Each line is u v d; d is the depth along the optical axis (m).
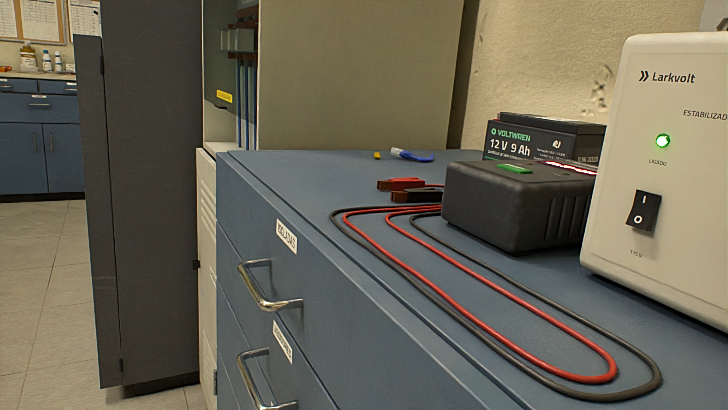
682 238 0.293
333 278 0.357
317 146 0.874
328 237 0.405
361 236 0.411
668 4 0.634
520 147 0.661
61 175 3.243
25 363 1.611
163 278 1.419
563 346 0.263
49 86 3.079
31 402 1.438
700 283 0.285
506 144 0.682
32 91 3.045
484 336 0.260
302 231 0.418
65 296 2.063
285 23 0.789
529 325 0.283
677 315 0.312
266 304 0.408
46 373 1.570
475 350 0.252
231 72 1.292
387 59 0.892
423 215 0.481
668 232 0.300
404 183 0.580
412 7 0.887
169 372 1.507
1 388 1.486
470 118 0.996
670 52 0.294
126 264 1.360
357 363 0.328
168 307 1.449
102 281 1.344
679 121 0.291
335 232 0.416
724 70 0.268
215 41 1.253
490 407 0.212
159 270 1.407
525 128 0.652
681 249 0.294
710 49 0.274
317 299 0.389
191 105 1.326
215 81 1.280
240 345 0.658
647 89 0.307
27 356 1.648
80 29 3.442
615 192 0.330
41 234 2.713
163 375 1.500
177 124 1.322
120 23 1.198
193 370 1.543
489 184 0.398
